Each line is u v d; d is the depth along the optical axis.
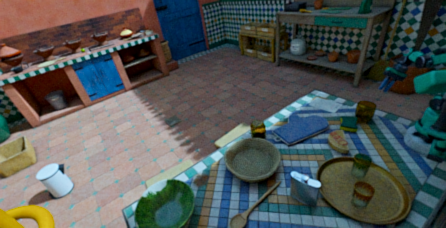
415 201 0.689
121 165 2.147
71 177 2.118
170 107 2.990
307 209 0.725
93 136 2.684
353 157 0.849
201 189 0.864
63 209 1.803
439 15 2.124
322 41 3.236
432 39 2.239
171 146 2.269
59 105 3.323
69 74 3.130
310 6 3.102
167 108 2.979
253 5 4.048
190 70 4.089
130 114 3.009
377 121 1.028
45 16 3.185
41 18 3.168
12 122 3.427
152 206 0.787
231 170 0.850
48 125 3.135
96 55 3.215
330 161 0.860
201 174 0.932
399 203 0.690
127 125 2.773
